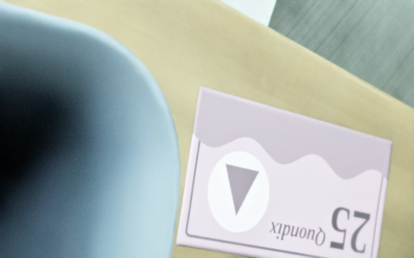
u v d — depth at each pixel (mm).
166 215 189
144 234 190
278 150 377
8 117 233
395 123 419
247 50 368
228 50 362
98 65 183
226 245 362
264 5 1069
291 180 381
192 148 352
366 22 1590
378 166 411
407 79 1653
